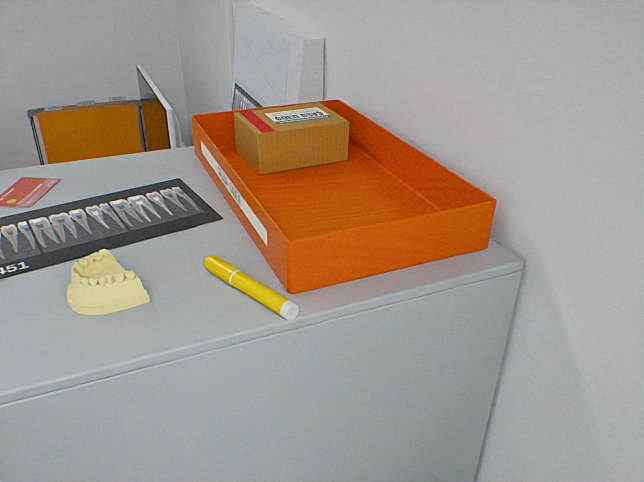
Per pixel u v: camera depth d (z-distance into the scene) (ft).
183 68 7.243
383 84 2.780
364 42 2.873
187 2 6.332
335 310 1.775
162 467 1.786
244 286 1.796
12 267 1.923
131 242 2.082
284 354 1.773
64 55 6.697
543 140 1.897
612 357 1.804
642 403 1.732
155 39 7.019
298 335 1.759
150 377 1.603
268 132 2.527
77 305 1.714
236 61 4.378
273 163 2.606
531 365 2.168
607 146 1.673
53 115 6.584
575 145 1.779
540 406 2.165
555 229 1.923
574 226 1.845
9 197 2.377
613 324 1.776
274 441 1.944
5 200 2.353
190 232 2.164
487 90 2.103
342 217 2.268
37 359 1.547
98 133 6.889
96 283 1.696
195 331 1.663
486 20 2.038
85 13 6.583
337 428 2.050
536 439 2.224
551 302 2.006
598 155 1.708
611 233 1.718
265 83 3.847
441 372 2.147
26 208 2.303
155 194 2.429
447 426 2.336
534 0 1.820
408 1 2.456
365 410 2.067
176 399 1.680
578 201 1.810
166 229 2.171
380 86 2.810
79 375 1.507
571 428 2.034
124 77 7.078
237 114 2.729
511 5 1.914
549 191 1.916
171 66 7.244
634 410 1.764
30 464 1.575
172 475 1.821
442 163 2.452
